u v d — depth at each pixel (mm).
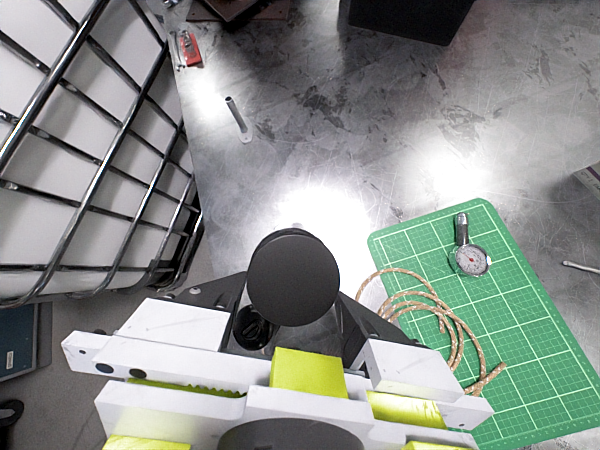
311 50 529
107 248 841
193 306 104
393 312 363
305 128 476
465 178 402
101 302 1404
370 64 494
